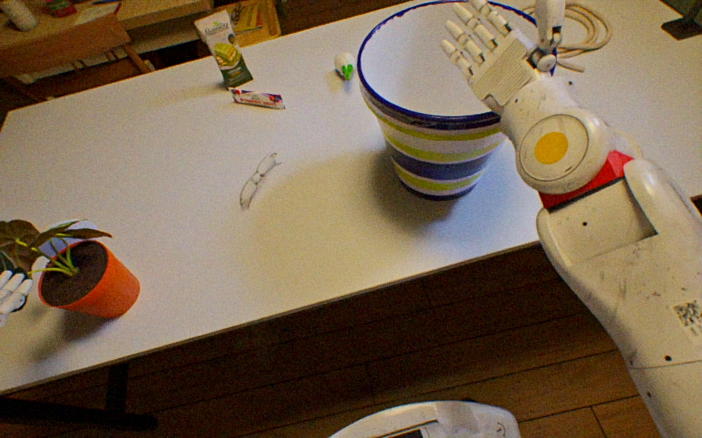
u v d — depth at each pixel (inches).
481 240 25.68
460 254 25.35
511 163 28.75
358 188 29.55
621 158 11.85
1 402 30.81
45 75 56.48
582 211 12.20
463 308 52.61
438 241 26.10
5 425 52.93
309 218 28.68
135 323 26.03
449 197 27.17
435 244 26.01
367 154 31.31
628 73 32.03
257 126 35.10
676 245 10.12
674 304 10.10
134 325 25.95
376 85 24.25
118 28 41.81
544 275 53.48
